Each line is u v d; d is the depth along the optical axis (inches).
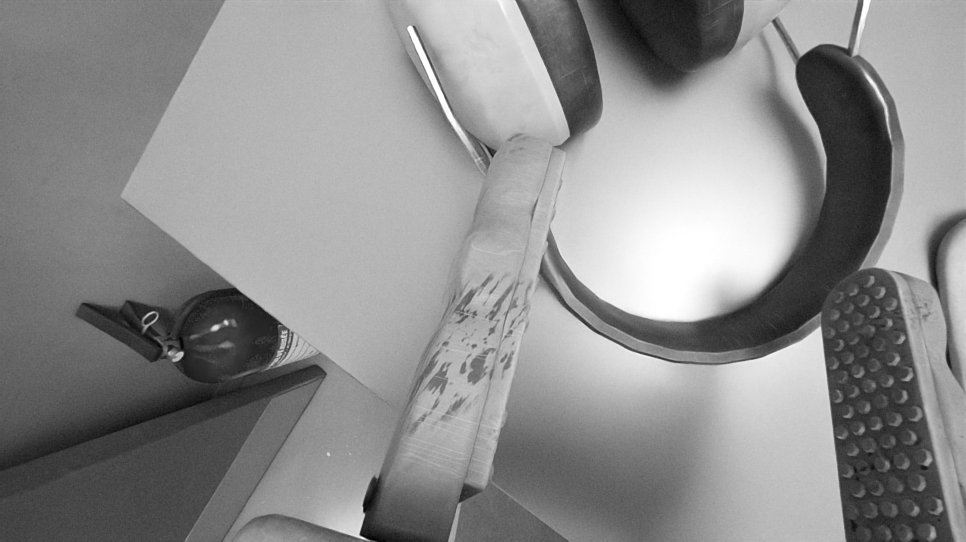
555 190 3.83
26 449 30.06
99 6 19.44
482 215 3.77
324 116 8.65
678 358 6.19
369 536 2.51
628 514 7.72
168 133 9.32
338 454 47.32
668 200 7.53
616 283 7.70
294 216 8.80
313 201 8.72
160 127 9.35
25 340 25.55
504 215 3.63
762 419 7.31
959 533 3.16
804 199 7.14
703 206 7.43
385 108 8.42
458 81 5.47
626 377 7.69
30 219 22.11
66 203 23.12
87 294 27.23
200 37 23.93
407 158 8.35
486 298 3.23
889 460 3.73
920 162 6.84
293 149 8.78
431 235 8.29
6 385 26.16
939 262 6.66
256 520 2.10
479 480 2.69
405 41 5.81
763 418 7.30
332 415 47.38
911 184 6.86
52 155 21.29
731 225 7.35
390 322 8.46
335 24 8.59
